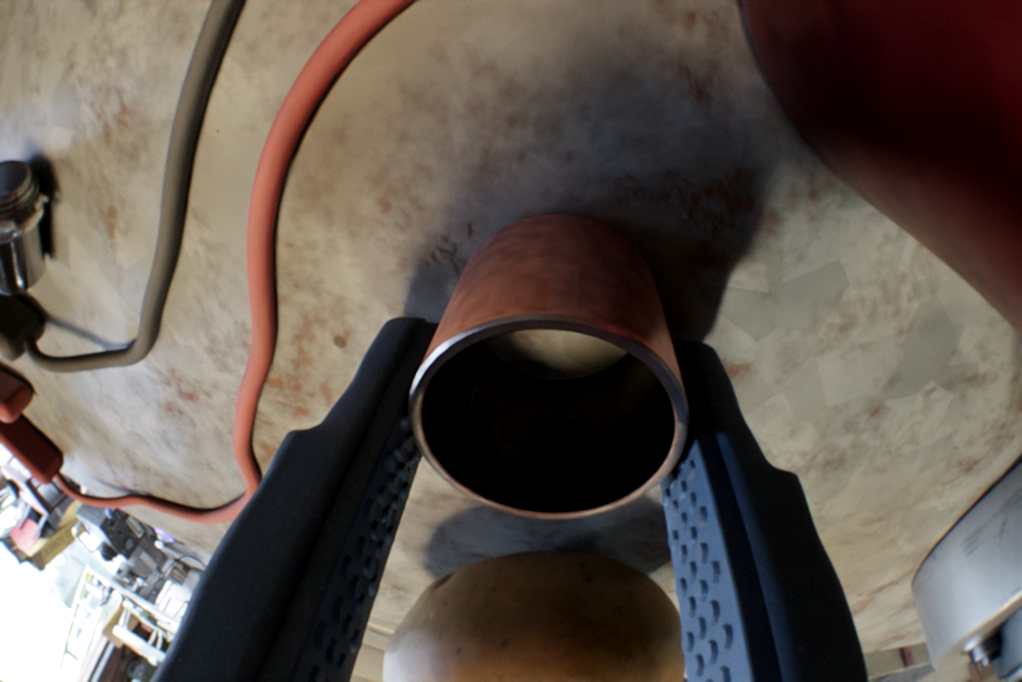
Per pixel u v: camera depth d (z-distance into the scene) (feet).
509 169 0.255
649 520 0.416
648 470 0.221
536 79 0.223
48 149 0.269
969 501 0.361
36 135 0.260
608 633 0.303
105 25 0.207
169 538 6.829
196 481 0.517
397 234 0.287
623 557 0.459
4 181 0.251
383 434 0.196
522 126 0.239
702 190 0.243
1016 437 0.297
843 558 0.436
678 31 0.196
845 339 0.279
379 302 0.318
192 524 0.607
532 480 0.259
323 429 0.192
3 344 0.331
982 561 0.314
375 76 0.231
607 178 0.249
